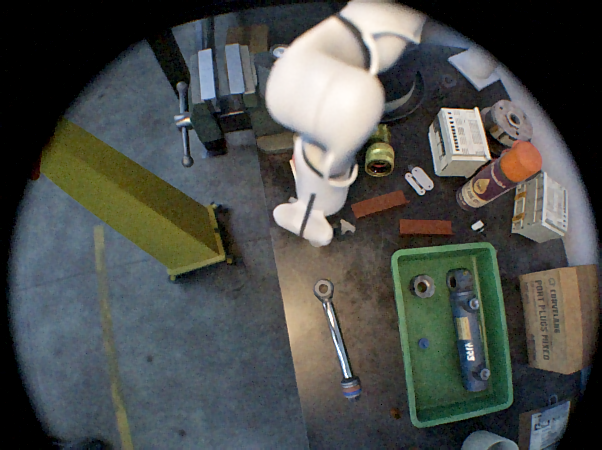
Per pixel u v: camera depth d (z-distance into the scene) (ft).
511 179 1.420
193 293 4.754
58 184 1.790
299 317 1.822
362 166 1.936
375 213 1.852
